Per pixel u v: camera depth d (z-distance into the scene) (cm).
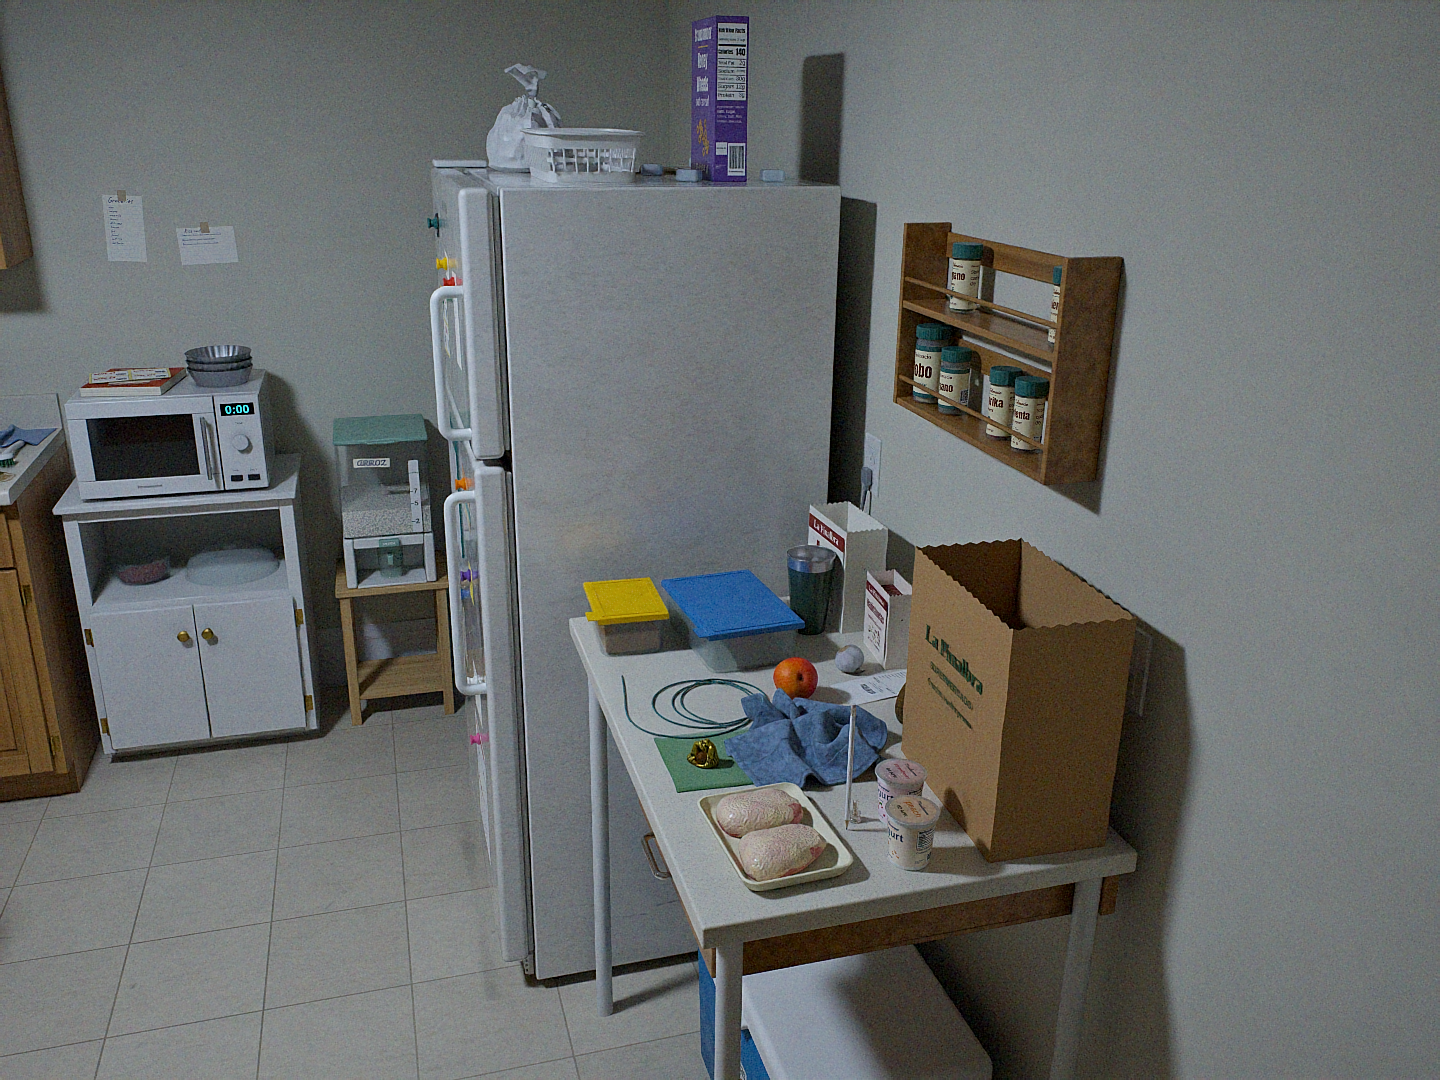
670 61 362.7
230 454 325.4
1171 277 146.4
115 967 267.3
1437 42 108.2
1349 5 117.3
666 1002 259.1
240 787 337.9
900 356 204.5
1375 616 120.4
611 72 361.1
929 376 199.8
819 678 205.4
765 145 285.9
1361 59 116.4
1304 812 132.2
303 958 270.9
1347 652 124.3
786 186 219.8
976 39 186.8
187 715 345.0
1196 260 141.8
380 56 342.2
